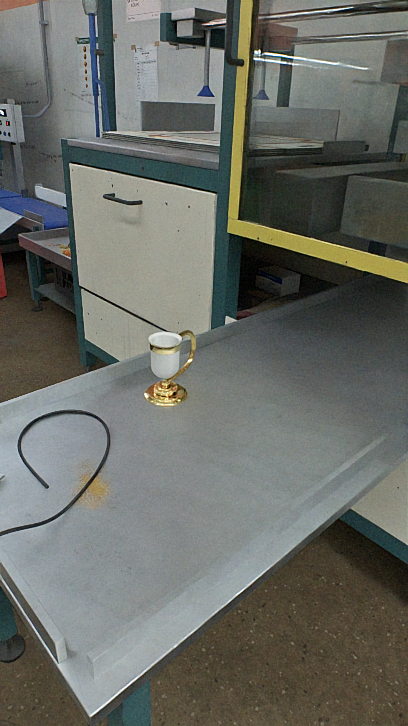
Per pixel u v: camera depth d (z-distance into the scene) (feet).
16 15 11.435
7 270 10.767
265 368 3.343
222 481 2.331
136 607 1.734
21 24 11.389
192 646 3.488
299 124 5.901
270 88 7.027
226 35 3.172
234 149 3.607
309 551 4.278
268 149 4.292
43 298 9.251
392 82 3.611
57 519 2.081
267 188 6.896
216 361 3.406
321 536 4.432
